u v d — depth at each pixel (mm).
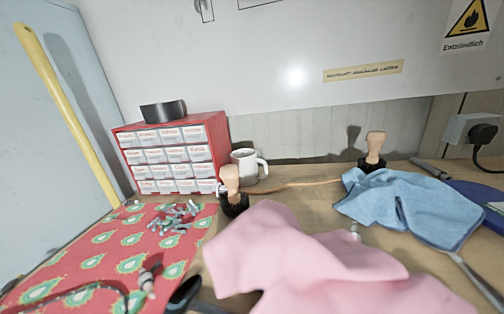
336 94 492
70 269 326
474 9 380
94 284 292
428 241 287
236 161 487
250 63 494
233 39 477
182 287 267
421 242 289
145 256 332
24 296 288
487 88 433
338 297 220
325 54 457
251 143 772
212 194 507
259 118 719
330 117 674
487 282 224
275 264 208
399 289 215
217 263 240
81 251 363
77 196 483
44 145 421
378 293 215
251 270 203
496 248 268
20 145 382
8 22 373
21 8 393
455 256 257
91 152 449
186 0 457
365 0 402
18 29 336
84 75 513
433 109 608
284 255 213
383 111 635
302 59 470
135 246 358
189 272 294
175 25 485
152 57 531
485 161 488
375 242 302
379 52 437
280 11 435
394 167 519
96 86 545
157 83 562
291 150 755
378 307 203
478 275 232
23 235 381
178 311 241
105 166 562
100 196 543
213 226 387
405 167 511
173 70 537
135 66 550
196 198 498
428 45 417
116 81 581
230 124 751
